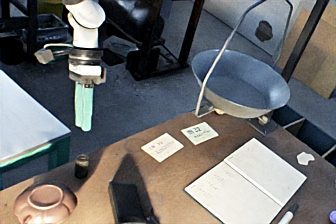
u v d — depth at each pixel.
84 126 0.742
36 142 0.827
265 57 3.795
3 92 0.902
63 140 0.891
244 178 0.997
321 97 3.586
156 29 2.467
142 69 2.485
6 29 1.966
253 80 0.983
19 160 0.802
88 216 0.724
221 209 0.875
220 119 1.183
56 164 0.924
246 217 0.888
